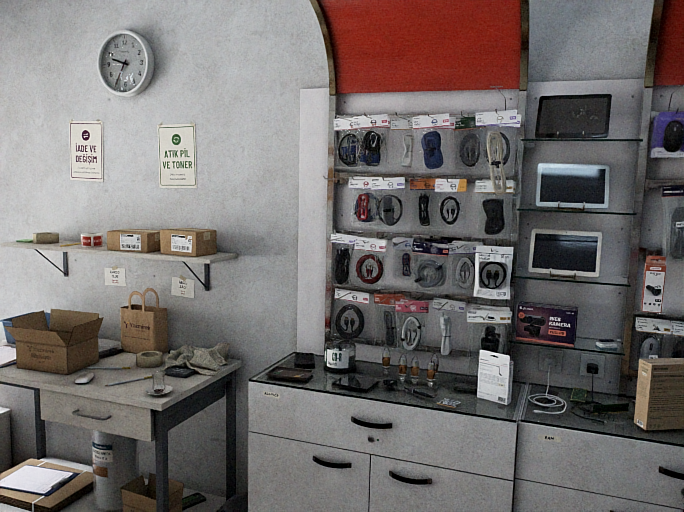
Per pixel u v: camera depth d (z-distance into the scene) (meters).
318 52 2.588
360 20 2.351
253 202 2.777
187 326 2.980
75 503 2.887
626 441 1.908
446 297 2.469
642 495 1.909
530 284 2.372
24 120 3.194
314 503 2.312
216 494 3.032
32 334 2.588
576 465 1.970
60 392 2.501
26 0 3.100
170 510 2.681
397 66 2.425
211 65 2.773
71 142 3.100
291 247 2.735
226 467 2.907
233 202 2.813
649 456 1.889
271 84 2.680
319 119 2.599
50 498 2.846
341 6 2.314
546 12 2.261
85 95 3.038
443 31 2.291
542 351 2.375
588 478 1.961
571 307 2.228
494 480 2.057
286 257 2.750
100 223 3.095
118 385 2.499
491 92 2.342
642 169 2.164
